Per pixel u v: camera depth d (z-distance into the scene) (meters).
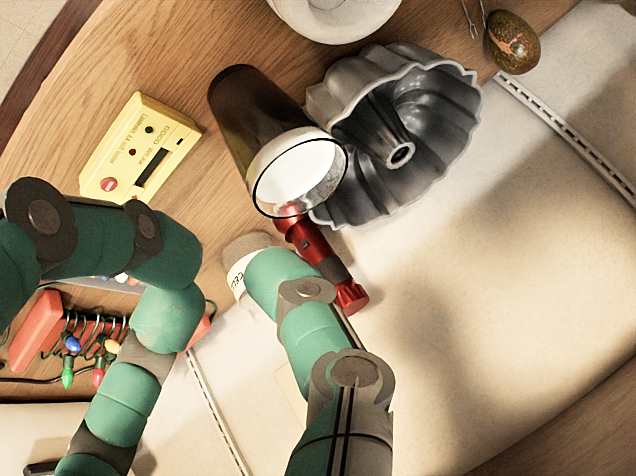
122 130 0.321
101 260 0.079
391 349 0.597
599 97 0.507
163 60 0.318
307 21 0.269
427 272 0.596
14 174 0.313
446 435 0.526
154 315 0.111
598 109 0.505
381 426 0.068
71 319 0.492
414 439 0.547
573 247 0.495
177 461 0.761
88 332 0.531
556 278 0.499
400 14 0.404
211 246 0.573
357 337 0.092
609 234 0.472
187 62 0.332
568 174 0.516
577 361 0.461
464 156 0.603
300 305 0.100
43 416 0.603
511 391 0.497
